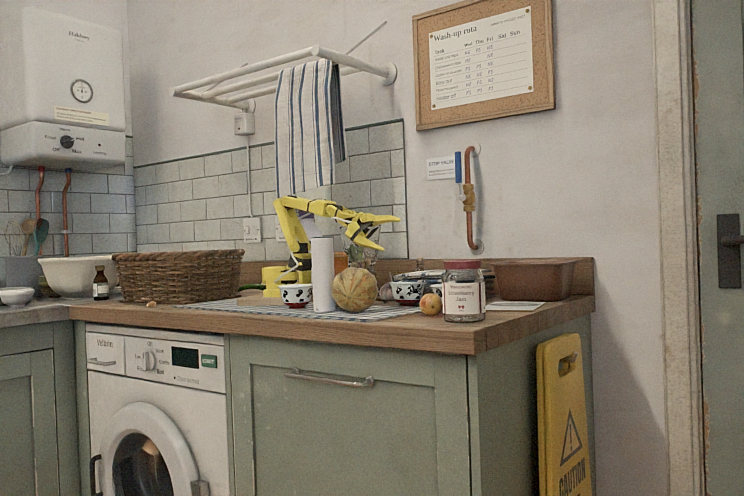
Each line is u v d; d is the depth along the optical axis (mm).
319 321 1198
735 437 1333
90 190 2483
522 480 1164
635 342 1447
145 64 2571
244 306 1513
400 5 1809
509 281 1413
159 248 2537
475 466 1037
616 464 1482
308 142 1729
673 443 1387
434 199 1760
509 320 1106
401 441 1135
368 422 1180
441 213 1748
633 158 1437
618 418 1476
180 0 2420
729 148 1322
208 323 1397
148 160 2580
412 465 1122
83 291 1937
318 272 1309
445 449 1070
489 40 1628
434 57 1729
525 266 1387
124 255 1742
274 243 2136
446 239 1741
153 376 1582
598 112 1481
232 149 2247
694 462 1369
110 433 1639
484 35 1636
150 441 1745
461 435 1051
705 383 1364
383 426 1159
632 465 1460
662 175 1383
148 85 2564
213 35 2309
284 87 1785
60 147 2120
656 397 1424
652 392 1428
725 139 1326
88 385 1775
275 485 1338
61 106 2122
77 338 1803
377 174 1865
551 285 1363
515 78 1588
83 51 2189
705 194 1352
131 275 1740
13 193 2250
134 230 2635
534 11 1553
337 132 1732
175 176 2458
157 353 1568
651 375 1428
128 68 2640
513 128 1611
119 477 1688
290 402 1303
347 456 1214
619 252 1462
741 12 1302
